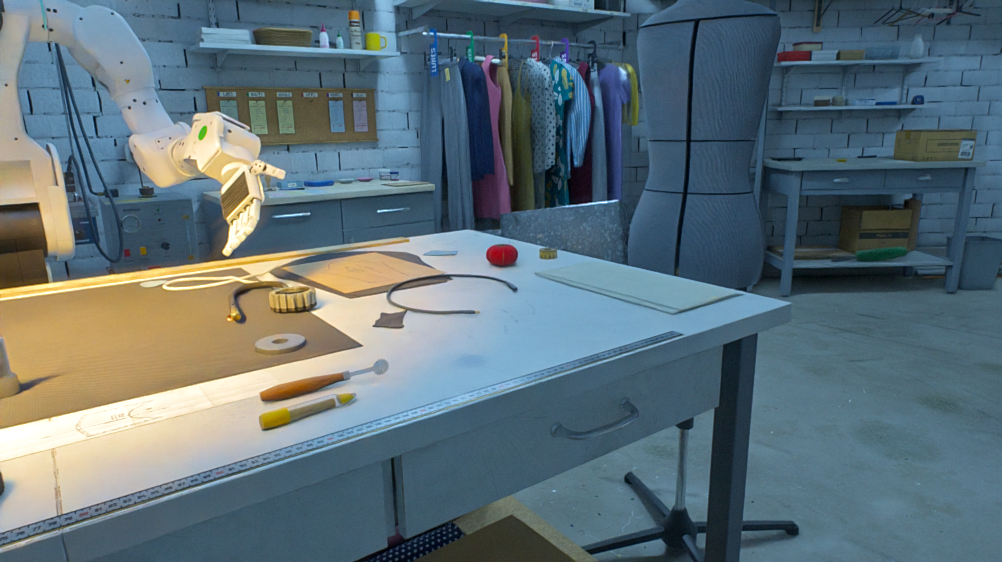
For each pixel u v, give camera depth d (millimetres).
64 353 861
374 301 1087
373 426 638
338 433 625
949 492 2085
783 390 2879
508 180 3526
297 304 1018
